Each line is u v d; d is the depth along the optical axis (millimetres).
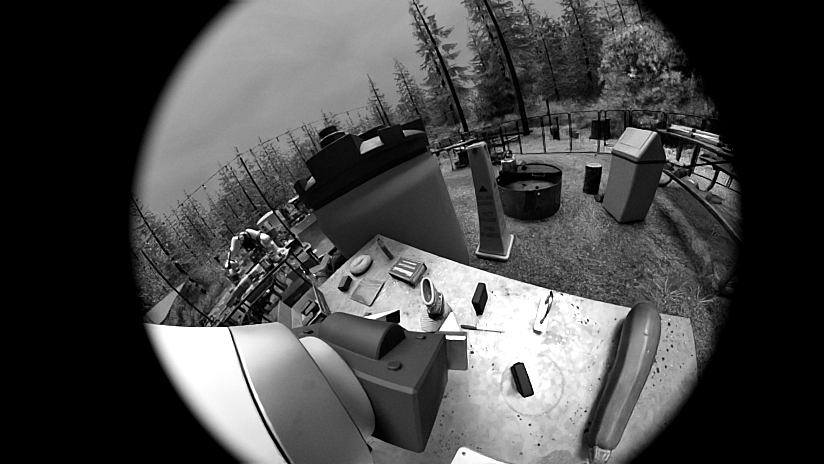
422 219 722
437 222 800
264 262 1122
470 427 84
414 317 249
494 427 77
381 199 585
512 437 60
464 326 202
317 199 529
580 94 5761
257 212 10994
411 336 77
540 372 111
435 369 51
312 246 1914
